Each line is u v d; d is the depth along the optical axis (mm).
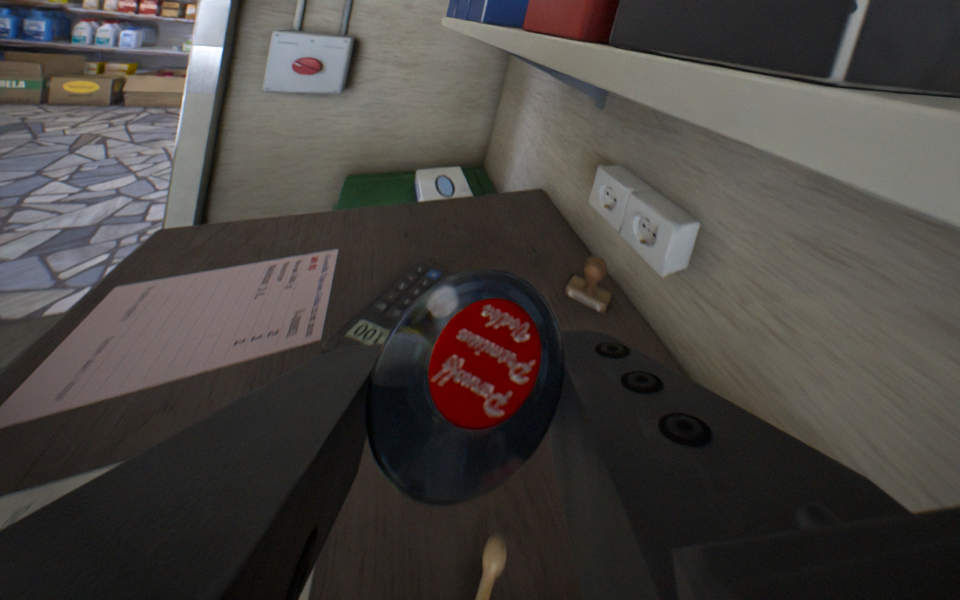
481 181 1025
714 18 80
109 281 378
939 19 69
